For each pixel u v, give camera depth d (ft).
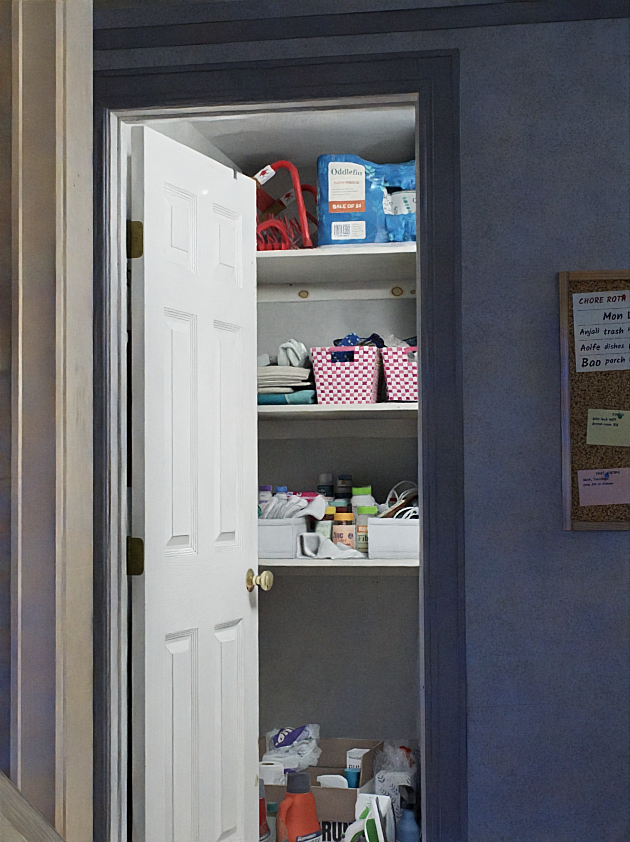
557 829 10.689
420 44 11.107
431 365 10.947
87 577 7.559
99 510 11.366
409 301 16.962
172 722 12.159
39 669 7.229
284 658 17.056
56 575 7.227
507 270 10.920
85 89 7.639
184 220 12.559
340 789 15.628
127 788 12.654
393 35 11.148
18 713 7.222
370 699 16.856
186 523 12.469
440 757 10.817
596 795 10.649
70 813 7.274
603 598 10.697
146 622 11.733
